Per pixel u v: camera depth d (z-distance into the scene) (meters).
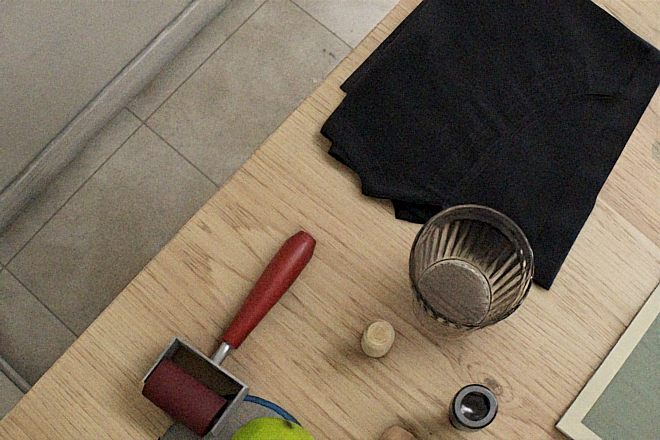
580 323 0.798
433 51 0.842
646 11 0.873
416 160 0.822
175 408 0.743
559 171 0.823
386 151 0.826
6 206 1.609
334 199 0.823
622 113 0.841
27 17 1.311
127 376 0.783
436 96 0.835
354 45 1.758
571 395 0.782
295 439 0.716
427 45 0.840
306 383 0.783
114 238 1.661
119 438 0.770
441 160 0.820
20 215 1.670
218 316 0.796
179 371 0.752
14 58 1.354
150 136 1.709
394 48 0.841
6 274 1.643
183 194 1.683
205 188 1.686
